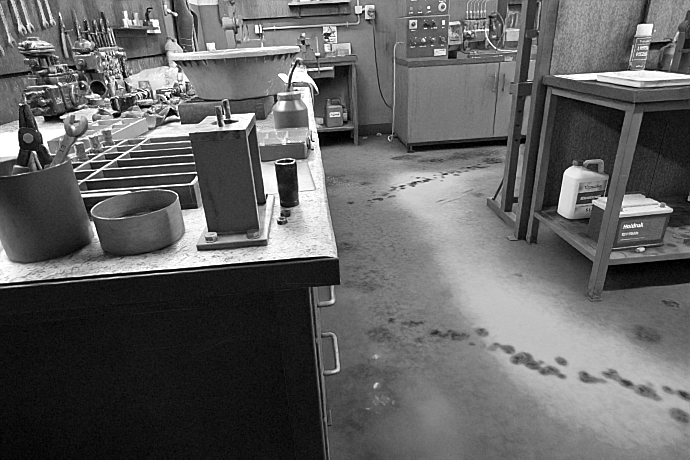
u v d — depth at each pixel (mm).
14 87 1496
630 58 2015
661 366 1507
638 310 1800
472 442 1271
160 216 489
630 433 1271
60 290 449
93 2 2087
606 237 1753
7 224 464
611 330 1694
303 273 465
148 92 1821
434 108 4094
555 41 2021
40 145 500
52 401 589
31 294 448
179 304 514
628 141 1592
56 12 1759
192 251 488
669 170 2342
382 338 1722
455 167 3762
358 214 2907
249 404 620
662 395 1392
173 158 755
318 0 4350
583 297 1905
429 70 3950
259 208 578
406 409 1394
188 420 623
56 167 473
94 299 456
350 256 2368
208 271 454
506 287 2009
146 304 510
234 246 490
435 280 2097
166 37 3035
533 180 2299
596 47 2048
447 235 2543
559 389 1437
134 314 544
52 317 506
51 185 470
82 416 604
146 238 485
